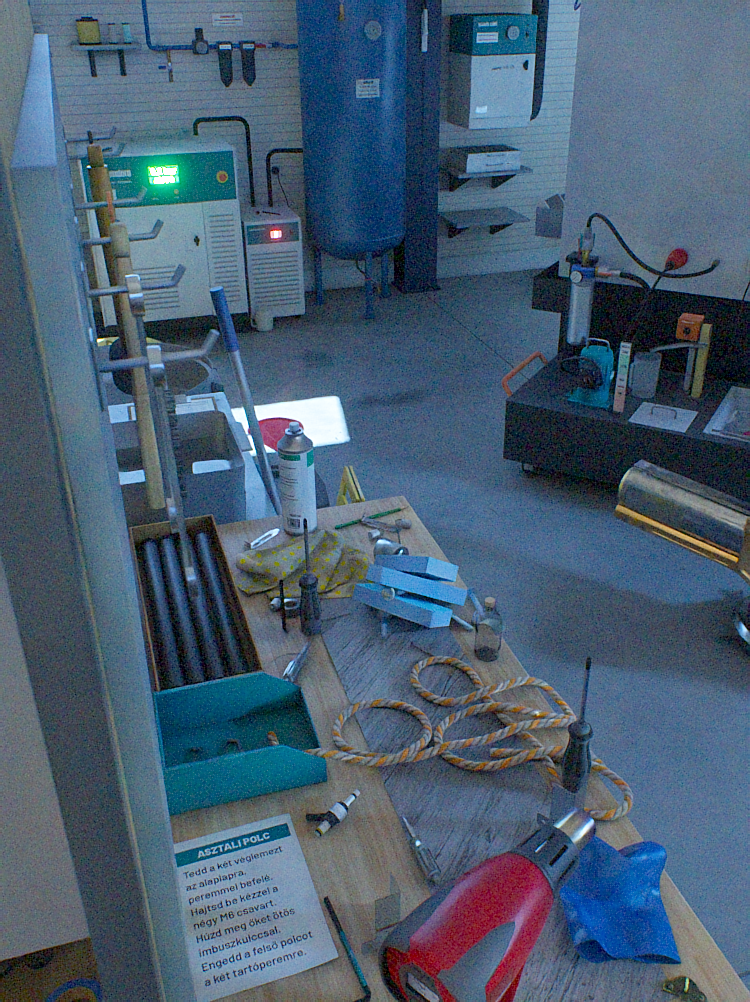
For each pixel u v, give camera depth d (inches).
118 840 19.23
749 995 37.67
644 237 151.66
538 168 248.73
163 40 209.47
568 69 239.16
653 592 123.92
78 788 18.32
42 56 36.42
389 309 231.02
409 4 212.21
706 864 86.09
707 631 116.46
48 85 26.46
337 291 244.80
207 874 42.95
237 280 209.70
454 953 30.42
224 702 51.00
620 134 146.90
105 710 17.75
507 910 31.97
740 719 102.70
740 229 144.05
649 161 146.44
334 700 53.19
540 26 222.62
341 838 44.67
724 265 147.39
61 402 16.78
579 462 145.38
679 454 136.69
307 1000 37.66
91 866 19.33
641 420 139.70
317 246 220.88
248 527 70.10
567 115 244.56
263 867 43.25
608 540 135.43
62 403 16.79
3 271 13.65
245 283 210.69
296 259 218.08
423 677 54.77
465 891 32.49
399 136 209.95
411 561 59.28
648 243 151.74
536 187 251.01
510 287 246.11
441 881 42.43
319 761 47.02
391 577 57.68
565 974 38.45
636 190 149.22
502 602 122.31
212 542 67.99
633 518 119.59
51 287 15.84
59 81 207.13
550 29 233.35
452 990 29.62
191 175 196.99
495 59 216.93
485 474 153.83
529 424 146.94
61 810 18.47
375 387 187.10
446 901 32.22
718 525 112.40
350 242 215.26
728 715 103.26
